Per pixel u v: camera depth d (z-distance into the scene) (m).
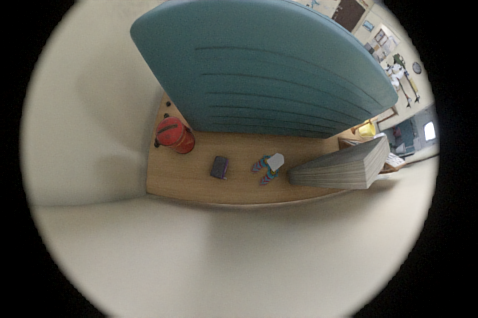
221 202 0.355
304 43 0.081
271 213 0.305
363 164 0.102
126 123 0.286
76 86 0.081
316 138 0.413
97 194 0.159
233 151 0.395
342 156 0.197
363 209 0.148
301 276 0.058
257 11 0.060
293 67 0.119
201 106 0.234
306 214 0.253
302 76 0.131
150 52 0.096
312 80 0.133
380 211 0.089
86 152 0.139
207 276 0.074
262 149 0.398
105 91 0.177
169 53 0.105
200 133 0.408
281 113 0.238
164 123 0.272
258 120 0.282
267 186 0.369
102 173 0.188
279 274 0.071
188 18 0.065
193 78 0.154
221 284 0.064
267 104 0.216
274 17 0.062
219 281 0.068
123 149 0.279
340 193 0.392
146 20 0.056
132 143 0.323
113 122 0.229
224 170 0.345
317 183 0.227
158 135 0.269
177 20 0.065
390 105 0.086
